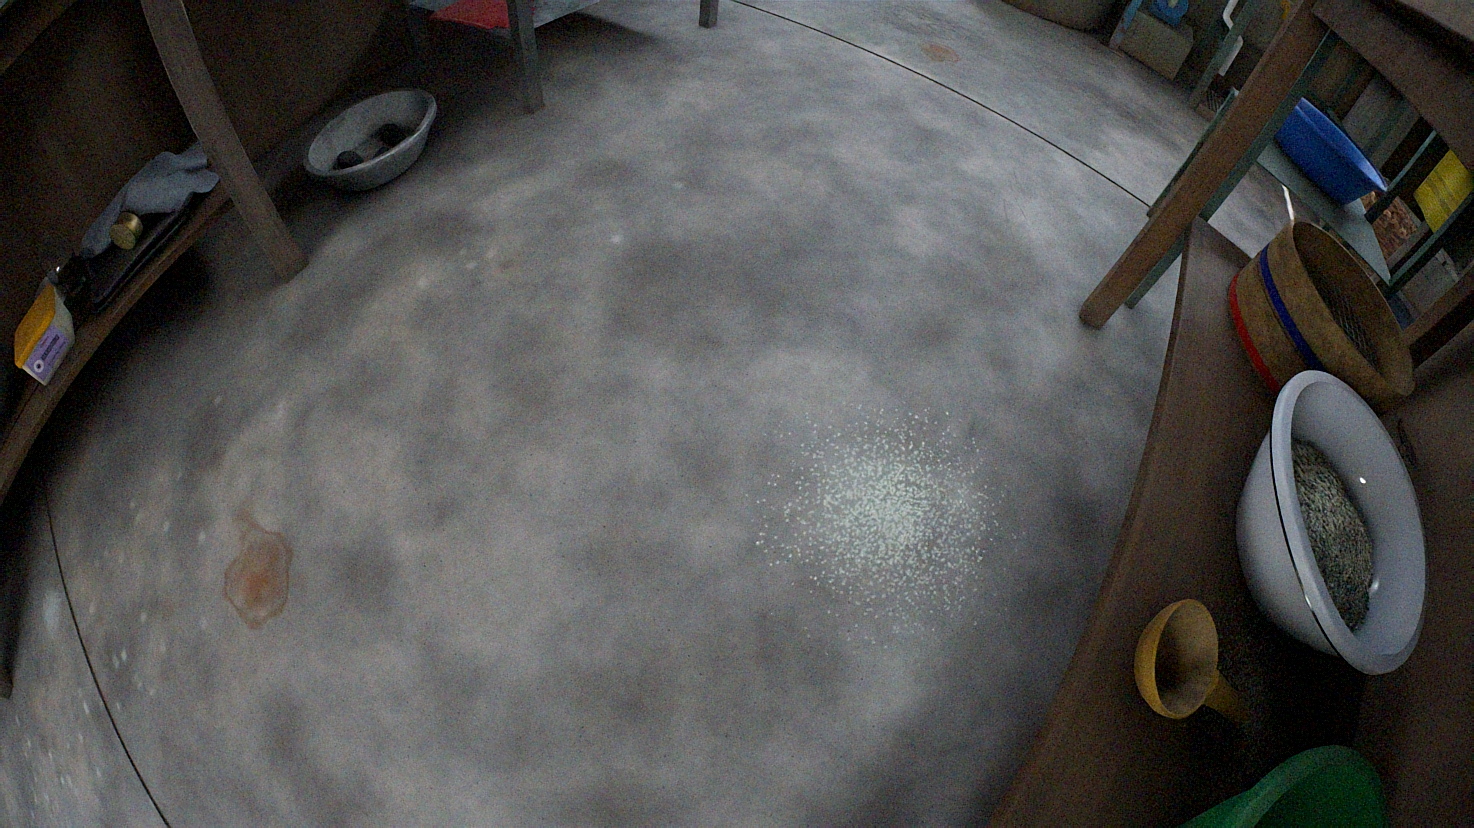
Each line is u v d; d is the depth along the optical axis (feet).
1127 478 2.719
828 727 1.949
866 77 4.398
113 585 1.412
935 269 3.263
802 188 3.463
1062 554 2.450
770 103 3.951
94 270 1.550
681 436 2.494
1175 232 2.491
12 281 1.139
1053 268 3.464
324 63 3.182
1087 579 2.398
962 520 2.477
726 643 2.071
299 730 1.492
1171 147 4.987
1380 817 0.594
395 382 2.390
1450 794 0.588
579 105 3.678
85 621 1.214
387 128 3.219
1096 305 3.126
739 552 2.268
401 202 2.992
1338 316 2.069
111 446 1.760
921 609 2.243
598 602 2.072
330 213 2.880
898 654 2.134
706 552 2.248
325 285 2.601
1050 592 2.346
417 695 1.727
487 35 3.202
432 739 1.651
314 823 1.293
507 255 2.876
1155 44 6.123
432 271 2.753
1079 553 2.463
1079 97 5.079
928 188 3.669
